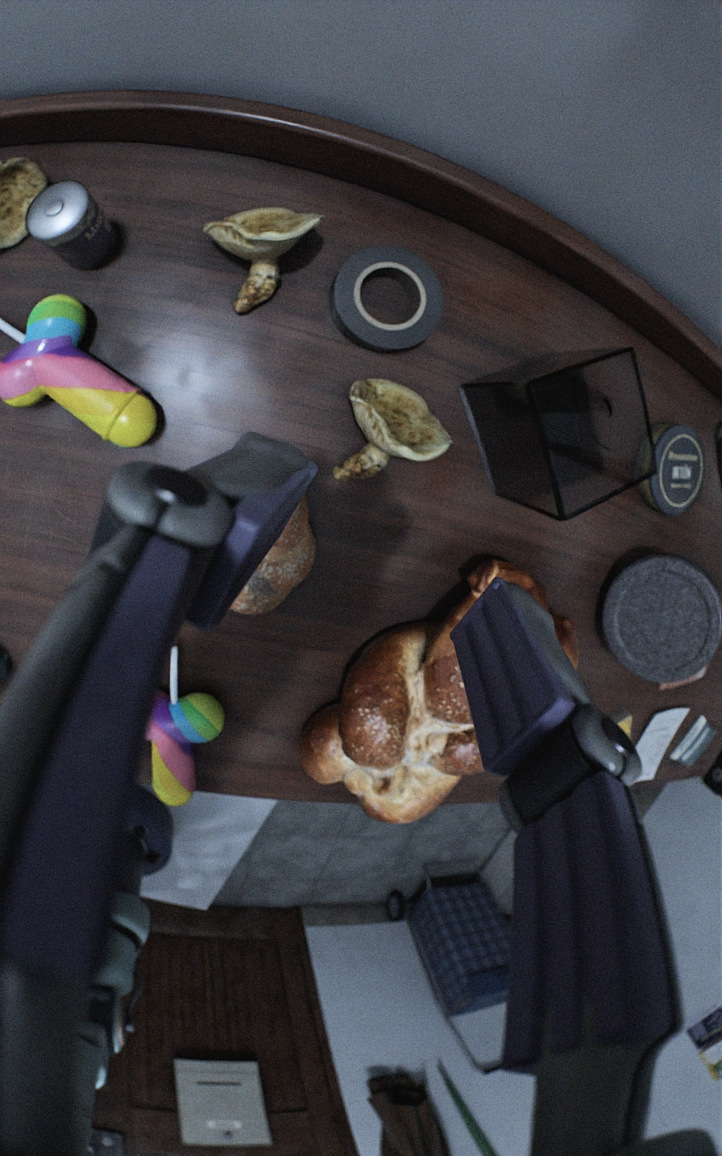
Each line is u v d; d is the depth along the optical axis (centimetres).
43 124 11.7
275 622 29.6
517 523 30.5
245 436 6.7
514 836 175.3
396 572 30.0
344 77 12.0
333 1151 67.0
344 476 25.8
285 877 160.2
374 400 24.3
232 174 18.3
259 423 24.7
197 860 58.2
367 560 29.3
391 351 24.1
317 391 24.6
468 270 23.2
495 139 14.6
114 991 29.9
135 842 47.1
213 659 29.7
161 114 13.1
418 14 6.8
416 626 30.2
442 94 12.0
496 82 10.1
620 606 32.3
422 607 31.4
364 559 29.2
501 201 17.9
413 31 7.9
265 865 154.8
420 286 21.6
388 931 167.4
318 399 24.8
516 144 14.4
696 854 123.7
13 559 24.1
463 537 30.1
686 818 134.3
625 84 7.1
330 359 24.1
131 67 10.2
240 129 14.9
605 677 38.7
